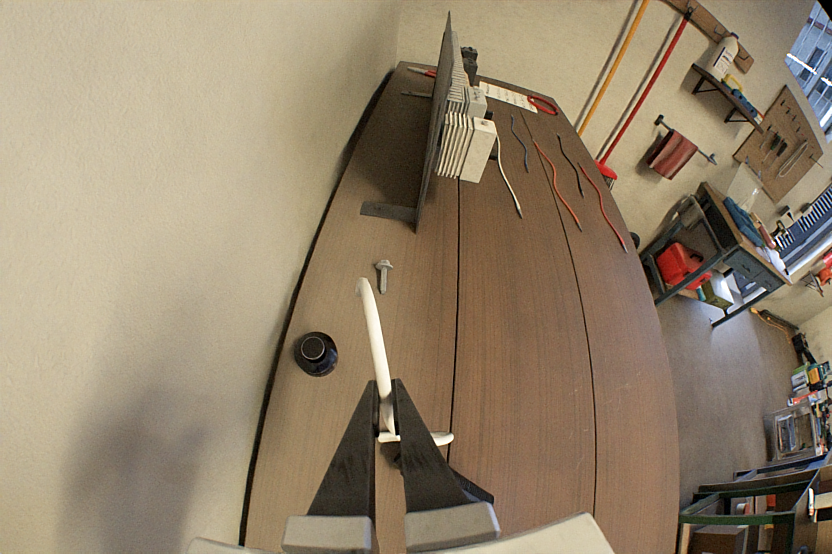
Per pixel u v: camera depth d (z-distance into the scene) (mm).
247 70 162
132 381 115
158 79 88
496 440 301
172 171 127
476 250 431
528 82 894
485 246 437
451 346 352
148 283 127
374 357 126
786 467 519
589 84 820
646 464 287
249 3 123
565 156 631
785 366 1479
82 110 53
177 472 150
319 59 282
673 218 1272
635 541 228
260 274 285
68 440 63
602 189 590
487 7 658
